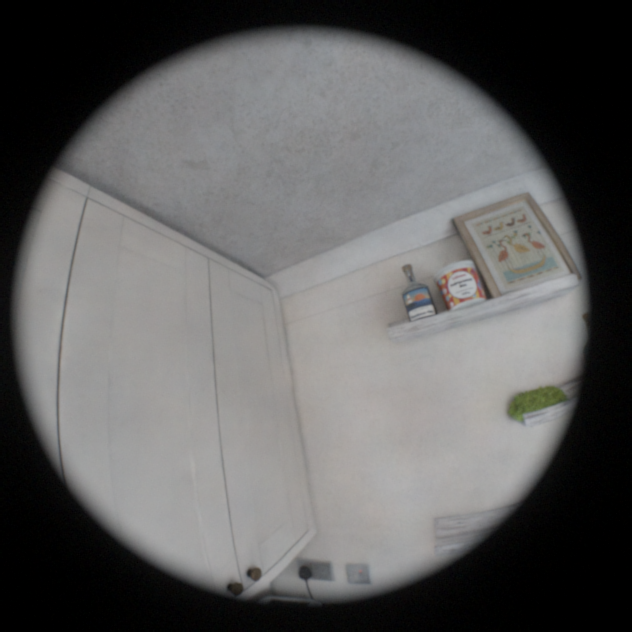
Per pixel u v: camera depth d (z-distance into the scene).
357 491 0.819
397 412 0.817
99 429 0.389
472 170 0.666
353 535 0.789
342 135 0.526
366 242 0.937
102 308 0.456
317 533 0.846
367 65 0.386
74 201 0.445
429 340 0.816
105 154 0.452
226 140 0.494
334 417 0.913
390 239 0.917
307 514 0.834
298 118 0.475
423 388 0.795
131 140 0.442
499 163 0.642
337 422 0.904
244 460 0.666
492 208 0.759
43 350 0.345
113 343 0.462
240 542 0.557
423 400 0.788
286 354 1.040
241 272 0.923
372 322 0.918
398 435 0.800
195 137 0.472
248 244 0.854
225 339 0.745
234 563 0.517
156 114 0.408
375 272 0.951
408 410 0.803
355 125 0.506
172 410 0.533
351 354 0.931
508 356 0.697
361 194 0.715
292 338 1.064
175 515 0.454
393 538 0.730
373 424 0.845
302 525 0.787
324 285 1.043
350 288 0.986
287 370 1.010
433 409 0.768
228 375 0.713
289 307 1.103
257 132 0.490
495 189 0.739
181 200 0.622
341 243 0.944
